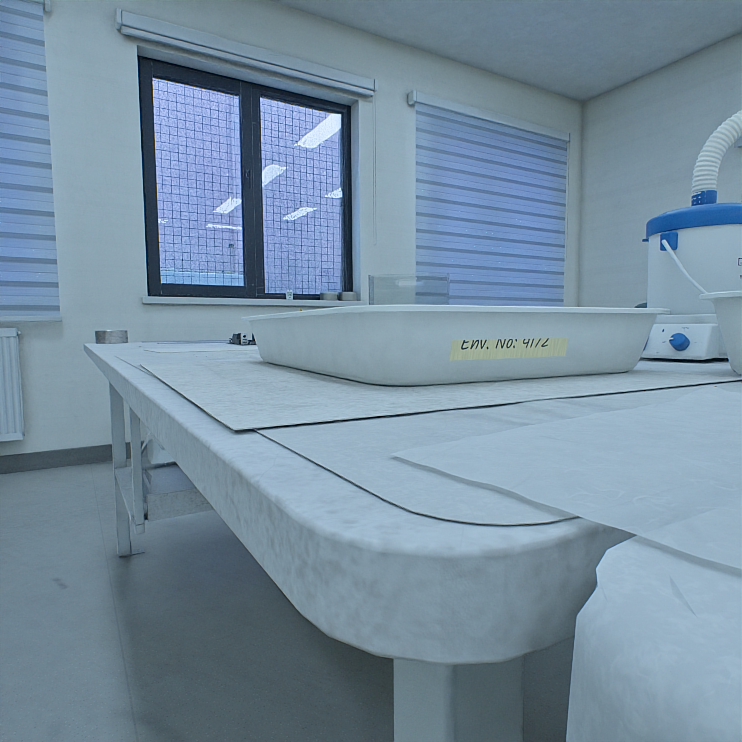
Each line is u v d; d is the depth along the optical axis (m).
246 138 3.569
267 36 3.489
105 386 3.135
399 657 0.105
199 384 0.383
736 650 0.067
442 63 4.225
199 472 0.213
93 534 2.019
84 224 3.023
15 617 1.438
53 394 3.001
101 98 3.024
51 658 1.257
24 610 1.474
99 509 2.301
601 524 0.115
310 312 0.404
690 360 0.635
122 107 3.081
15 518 2.199
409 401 0.285
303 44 3.620
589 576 0.113
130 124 3.109
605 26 3.812
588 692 0.077
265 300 3.570
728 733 0.058
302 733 1.017
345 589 0.109
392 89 4.004
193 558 1.800
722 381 0.379
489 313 0.361
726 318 0.405
